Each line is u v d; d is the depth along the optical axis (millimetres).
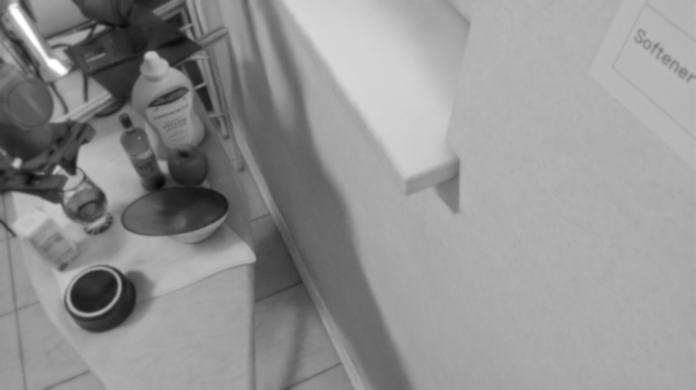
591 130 331
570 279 408
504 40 378
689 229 288
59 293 751
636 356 367
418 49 599
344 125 801
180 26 2269
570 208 378
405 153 507
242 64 1459
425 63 585
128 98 986
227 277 767
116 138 924
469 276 579
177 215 806
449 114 538
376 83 565
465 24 627
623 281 353
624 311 363
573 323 425
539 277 448
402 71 577
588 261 380
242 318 730
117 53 1003
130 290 729
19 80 543
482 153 462
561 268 414
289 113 1127
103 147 912
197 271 771
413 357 910
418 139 518
